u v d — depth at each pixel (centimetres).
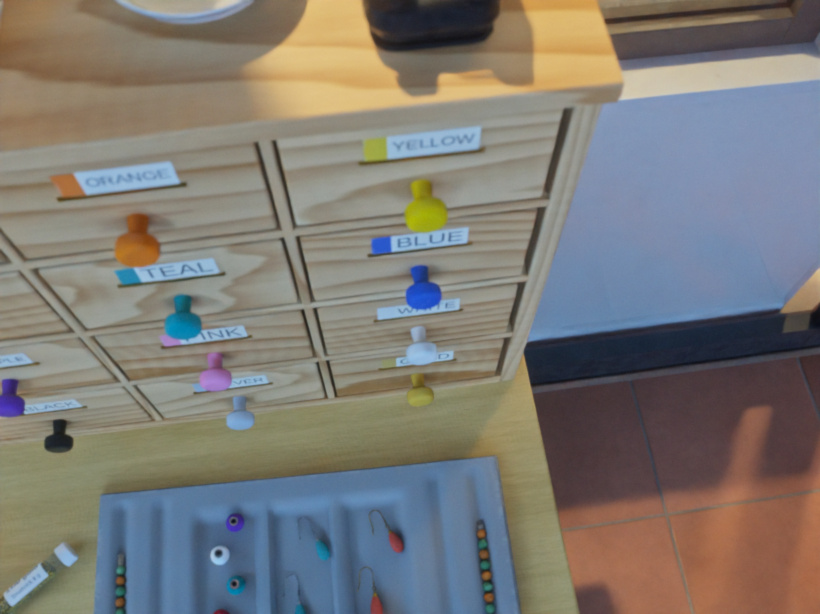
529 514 64.7
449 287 52.1
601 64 35.8
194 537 62.8
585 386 150.1
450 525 63.1
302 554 62.8
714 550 136.7
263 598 60.8
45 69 35.8
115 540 62.8
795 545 137.0
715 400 148.8
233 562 62.6
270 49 36.2
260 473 66.2
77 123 34.4
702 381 150.5
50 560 63.1
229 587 60.6
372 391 67.5
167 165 36.9
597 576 134.9
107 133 34.1
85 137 34.0
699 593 133.6
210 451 67.0
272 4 37.5
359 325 55.4
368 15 34.8
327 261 47.0
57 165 34.9
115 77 35.5
